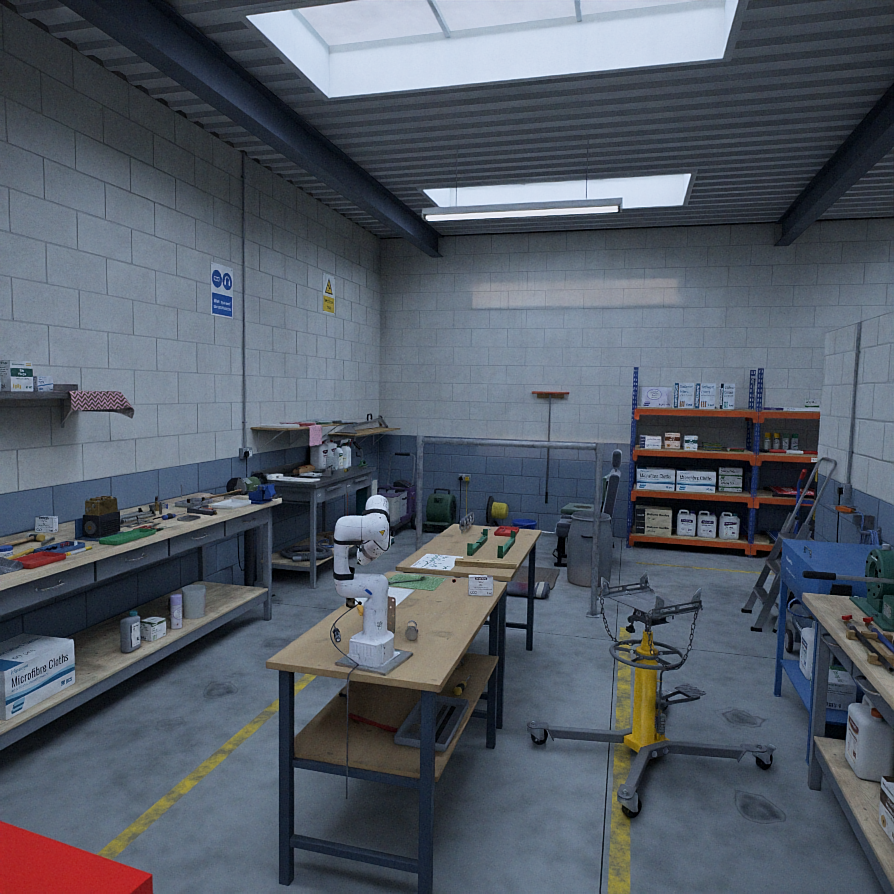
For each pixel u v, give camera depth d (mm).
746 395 7677
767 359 7595
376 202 6421
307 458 6927
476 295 8395
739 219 7429
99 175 4107
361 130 5117
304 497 5868
